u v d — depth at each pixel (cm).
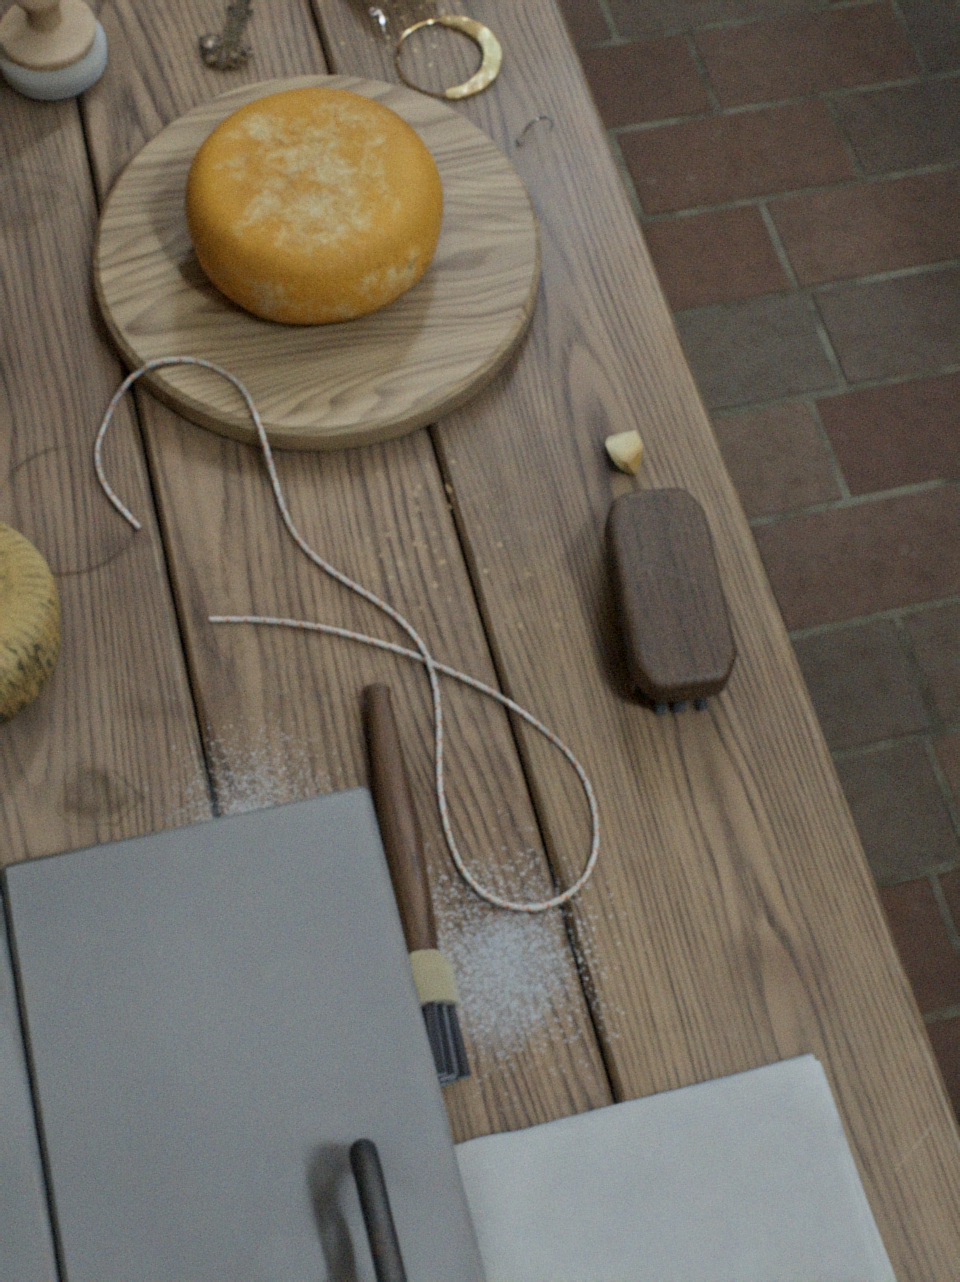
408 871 97.7
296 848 77.5
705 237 227.5
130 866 77.0
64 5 122.3
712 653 101.2
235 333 112.7
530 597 107.8
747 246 227.1
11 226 119.1
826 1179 92.6
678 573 103.4
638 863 100.7
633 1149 93.3
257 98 121.0
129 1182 71.3
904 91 238.9
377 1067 73.5
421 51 126.3
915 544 208.9
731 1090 94.8
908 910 189.8
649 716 104.6
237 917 76.1
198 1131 72.2
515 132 123.2
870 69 240.4
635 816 101.9
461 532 110.0
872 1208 92.8
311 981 75.0
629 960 98.3
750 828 101.7
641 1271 90.7
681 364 115.2
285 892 76.6
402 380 111.3
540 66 125.8
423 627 106.8
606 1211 92.0
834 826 101.8
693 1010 97.2
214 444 112.0
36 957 75.2
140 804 101.7
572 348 115.5
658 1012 97.1
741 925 99.3
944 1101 95.2
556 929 99.0
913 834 193.5
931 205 230.6
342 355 112.1
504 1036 96.4
